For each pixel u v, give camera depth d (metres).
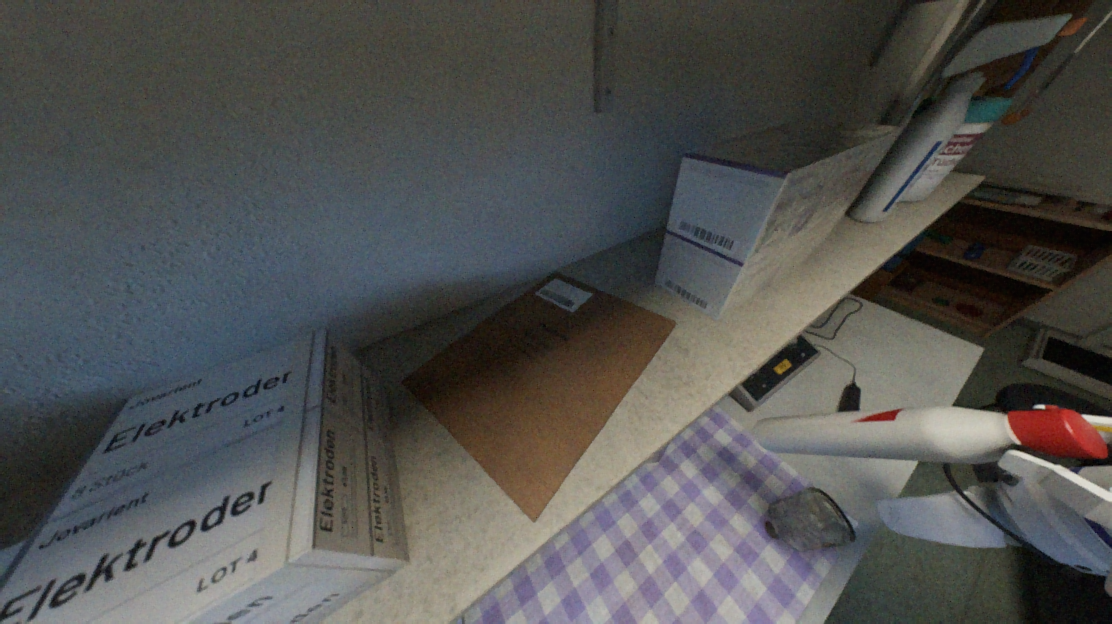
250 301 0.270
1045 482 0.186
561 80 0.310
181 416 0.182
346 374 0.235
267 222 0.245
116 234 0.204
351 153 0.249
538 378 0.301
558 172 0.372
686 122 0.446
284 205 0.245
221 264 0.244
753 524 0.513
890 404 0.667
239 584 0.119
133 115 0.181
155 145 0.192
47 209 0.183
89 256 0.203
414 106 0.254
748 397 0.656
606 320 0.363
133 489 0.150
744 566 0.472
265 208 0.239
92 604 0.117
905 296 2.090
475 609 0.453
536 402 0.279
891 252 0.448
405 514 0.219
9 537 0.223
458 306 0.407
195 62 0.182
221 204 0.224
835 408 0.668
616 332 0.346
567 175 0.382
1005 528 0.299
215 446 0.165
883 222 0.522
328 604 0.169
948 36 0.742
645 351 0.321
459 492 0.229
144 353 0.250
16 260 0.188
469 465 0.244
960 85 0.398
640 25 0.322
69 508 0.145
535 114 0.315
